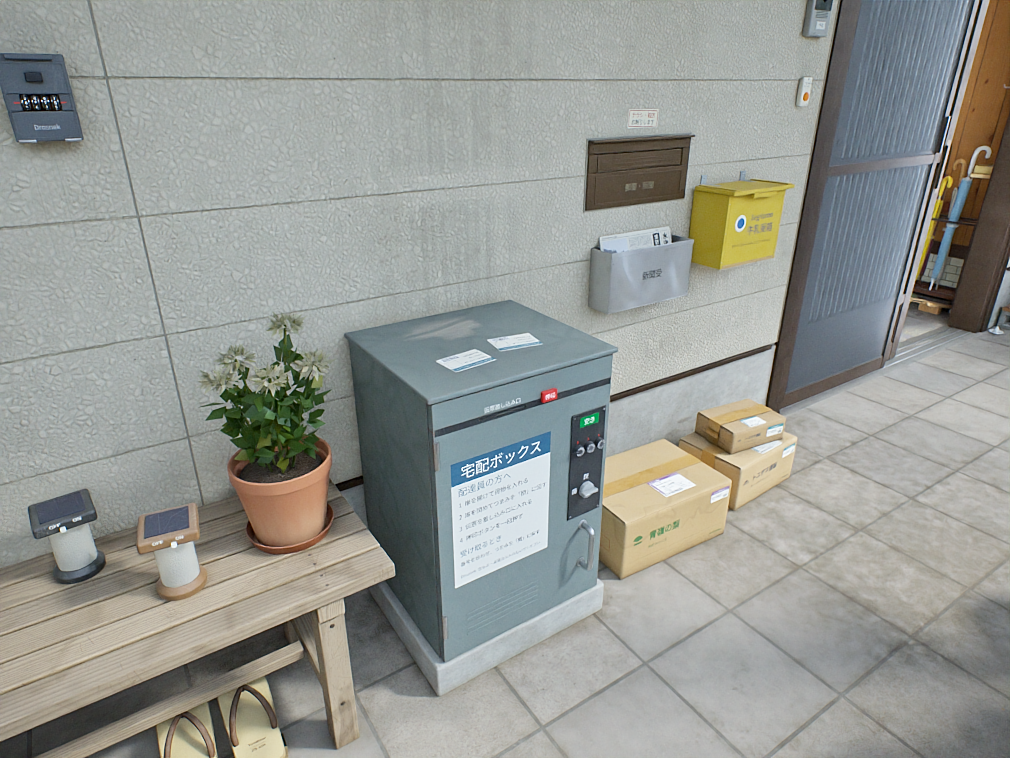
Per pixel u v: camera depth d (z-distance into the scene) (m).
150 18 1.086
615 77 1.646
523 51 1.481
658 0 1.640
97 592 1.149
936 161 2.701
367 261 1.442
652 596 1.717
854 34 2.133
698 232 1.956
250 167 1.246
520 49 1.475
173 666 1.030
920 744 1.333
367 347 1.377
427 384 1.205
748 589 1.740
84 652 1.028
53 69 0.999
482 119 1.481
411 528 1.393
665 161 1.830
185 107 1.155
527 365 1.286
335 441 1.550
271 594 1.142
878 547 1.898
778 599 1.706
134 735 1.356
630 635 1.596
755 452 2.081
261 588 1.156
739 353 2.357
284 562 1.219
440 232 1.518
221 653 1.549
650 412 2.188
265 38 1.188
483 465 1.279
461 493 1.272
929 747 1.328
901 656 1.537
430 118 1.412
